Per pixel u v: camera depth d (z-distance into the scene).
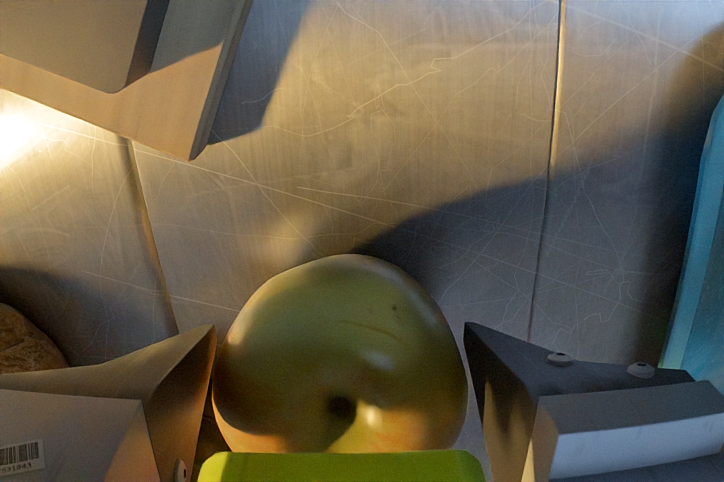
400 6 0.141
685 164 0.154
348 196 0.170
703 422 0.088
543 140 0.156
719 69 0.138
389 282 0.141
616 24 0.137
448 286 0.183
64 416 0.088
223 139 0.164
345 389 0.133
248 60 0.152
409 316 0.135
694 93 0.143
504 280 0.180
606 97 0.147
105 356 0.215
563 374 0.109
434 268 0.180
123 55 0.125
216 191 0.173
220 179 0.171
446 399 0.133
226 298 0.194
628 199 0.162
